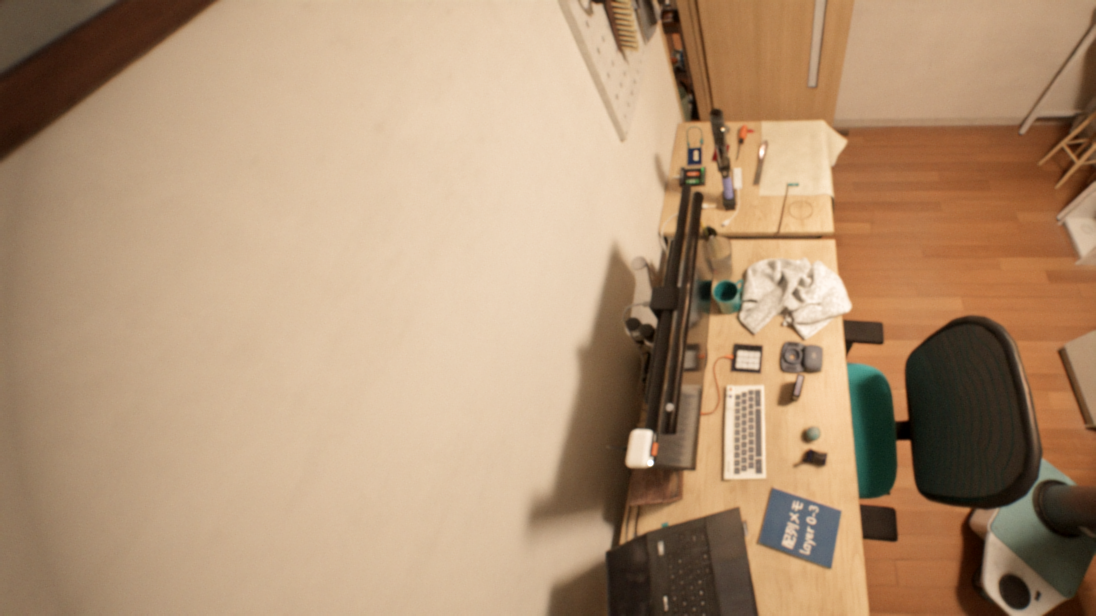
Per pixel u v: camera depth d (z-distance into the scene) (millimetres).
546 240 612
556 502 644
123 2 205
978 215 2133
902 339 1797
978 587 1281
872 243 2063
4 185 180
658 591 684
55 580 193
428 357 403
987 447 727
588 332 754
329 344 312
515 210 538
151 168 222
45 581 191
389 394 362
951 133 2455
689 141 1397
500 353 509
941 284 1931
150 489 223
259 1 269
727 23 1858
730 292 1094
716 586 703
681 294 552
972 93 2284
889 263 1999
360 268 336
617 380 896
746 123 1435
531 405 576
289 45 286
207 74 244
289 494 287
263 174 271
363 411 339
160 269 226
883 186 2256
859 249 2047
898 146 2412
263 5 271
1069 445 1558
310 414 300
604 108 821
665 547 720
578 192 712
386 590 360
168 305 229
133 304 216
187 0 226
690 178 1302
